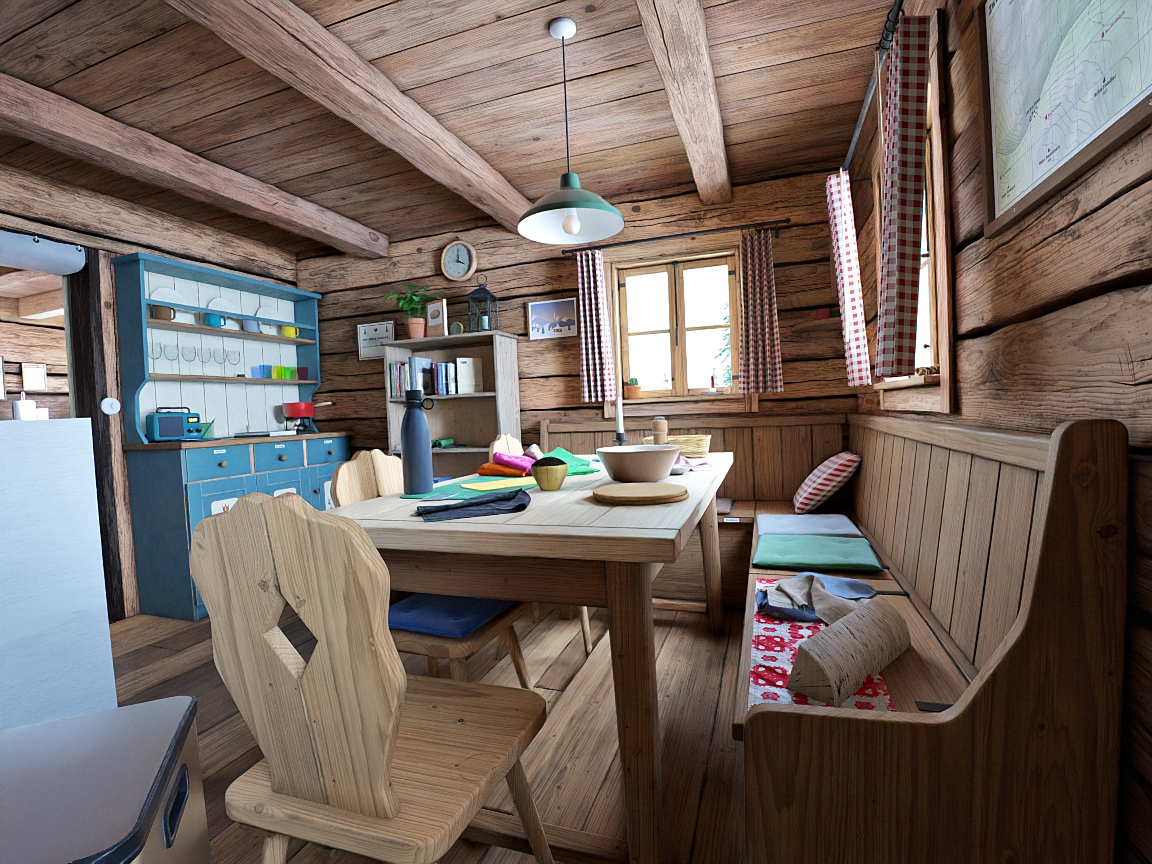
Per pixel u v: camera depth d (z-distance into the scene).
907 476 1.570
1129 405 0.662
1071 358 0.790
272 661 0.680
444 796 0.722
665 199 2.980
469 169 2.451
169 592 2.708
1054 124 0.780
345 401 3.759
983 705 0.711
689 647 2.177
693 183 2.928
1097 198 0.700
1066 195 0.791
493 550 0.963
